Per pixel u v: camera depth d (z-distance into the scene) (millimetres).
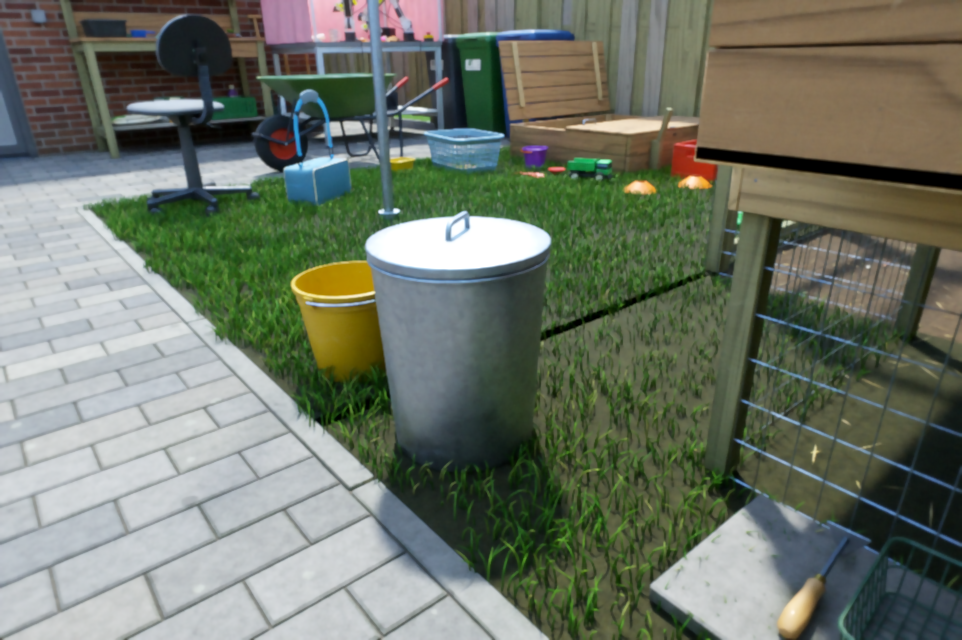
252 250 2458
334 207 3121
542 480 1103
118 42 4729
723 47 575
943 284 2002
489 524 1010
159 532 1006
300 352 1616
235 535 996
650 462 1155
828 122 508
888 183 486
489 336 1013
